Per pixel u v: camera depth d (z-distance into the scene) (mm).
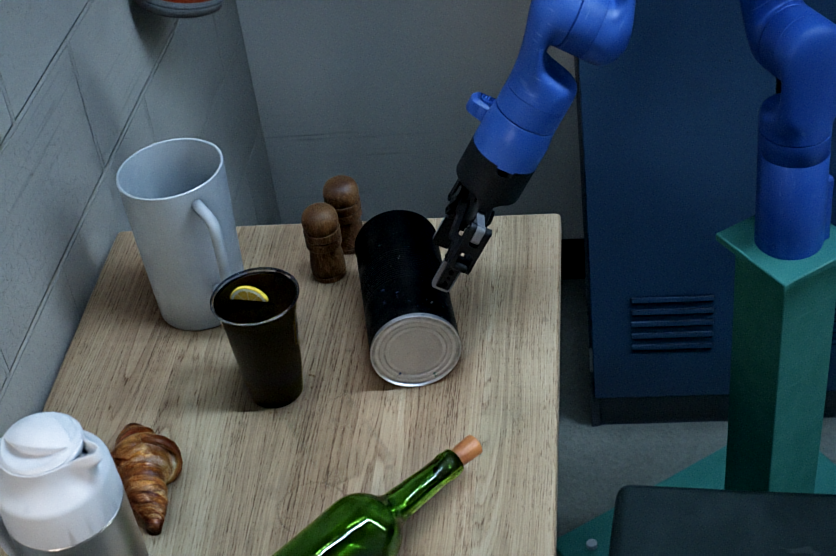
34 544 1058
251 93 2581
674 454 2379
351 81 2567
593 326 2289
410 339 1464
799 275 1677
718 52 1946
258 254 1736
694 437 2405
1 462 1043
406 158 2664
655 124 2033
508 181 1397
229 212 1574
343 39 2512
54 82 1636
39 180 1585
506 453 1407
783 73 1533
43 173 1598
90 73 1757
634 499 1677
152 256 1561
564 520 2290
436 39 2494
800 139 1590
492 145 1381
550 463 1388
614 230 2162
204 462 1448
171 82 2097
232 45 2454
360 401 1496
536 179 2666
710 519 1635
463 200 1438
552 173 2653
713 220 2131
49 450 1038
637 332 2289
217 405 1518
